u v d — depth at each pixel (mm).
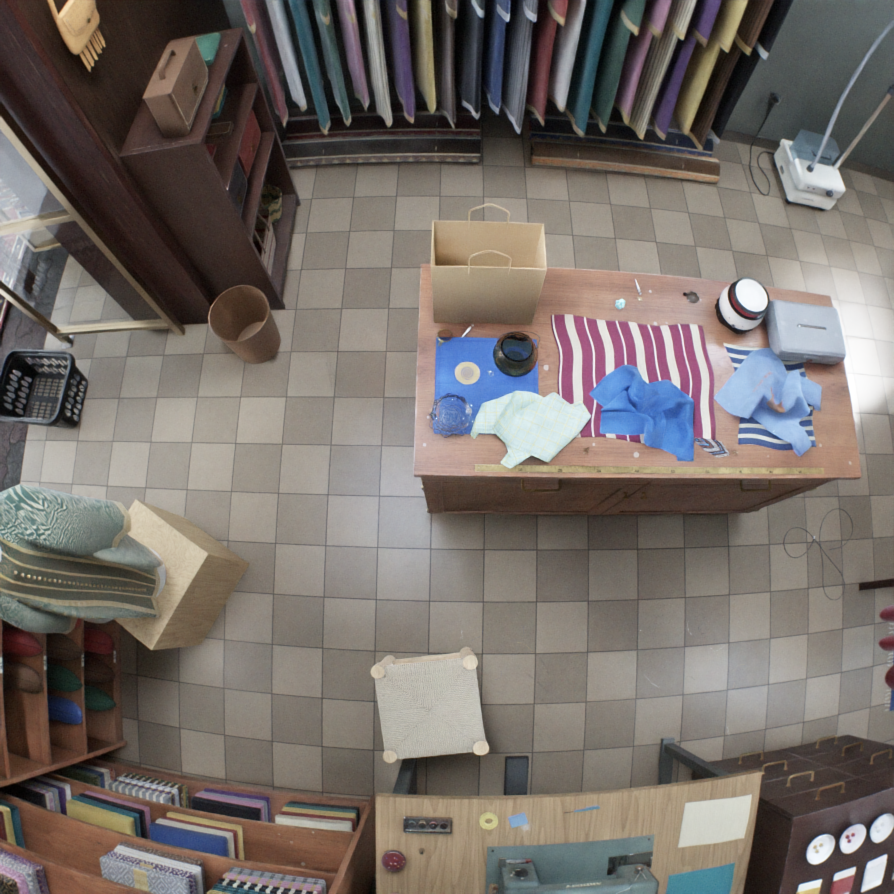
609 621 2345
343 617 2359
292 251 2746
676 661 2298
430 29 1872
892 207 2860
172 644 2037
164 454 2520
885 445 2503
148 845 1390
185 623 2064
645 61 2036
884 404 2554
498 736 2241
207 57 1640
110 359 2633
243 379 2597
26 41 979
